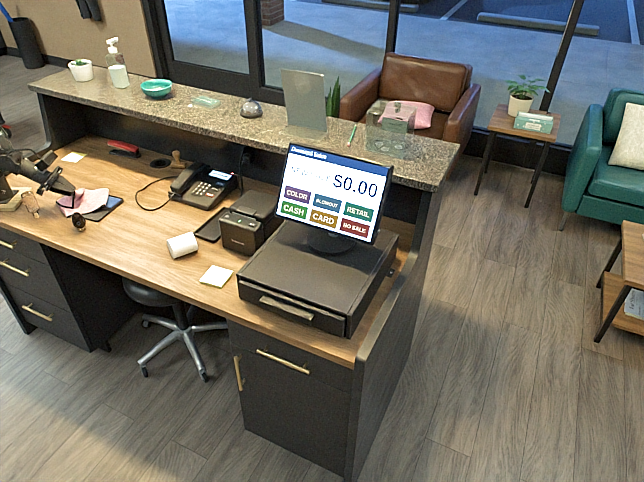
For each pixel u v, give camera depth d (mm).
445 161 1466
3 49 5424
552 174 3475
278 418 1615
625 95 2770
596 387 2049
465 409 1958
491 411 1952
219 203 1781
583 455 1811
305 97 1538
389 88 3338
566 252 2769
